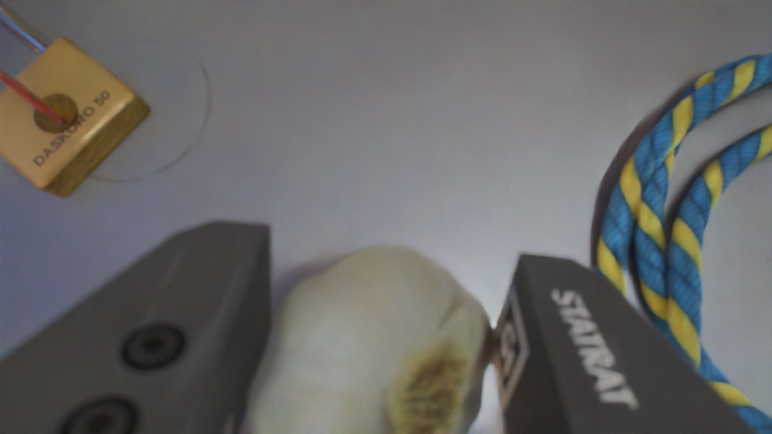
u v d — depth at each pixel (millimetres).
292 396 79
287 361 81
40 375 62
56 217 202
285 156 210
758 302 202
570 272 93
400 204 207
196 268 81
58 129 192
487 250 204
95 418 57
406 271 87
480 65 222
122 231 202
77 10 223
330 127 214
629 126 217
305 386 79
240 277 81
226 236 89
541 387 78
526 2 229
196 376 64
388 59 221
